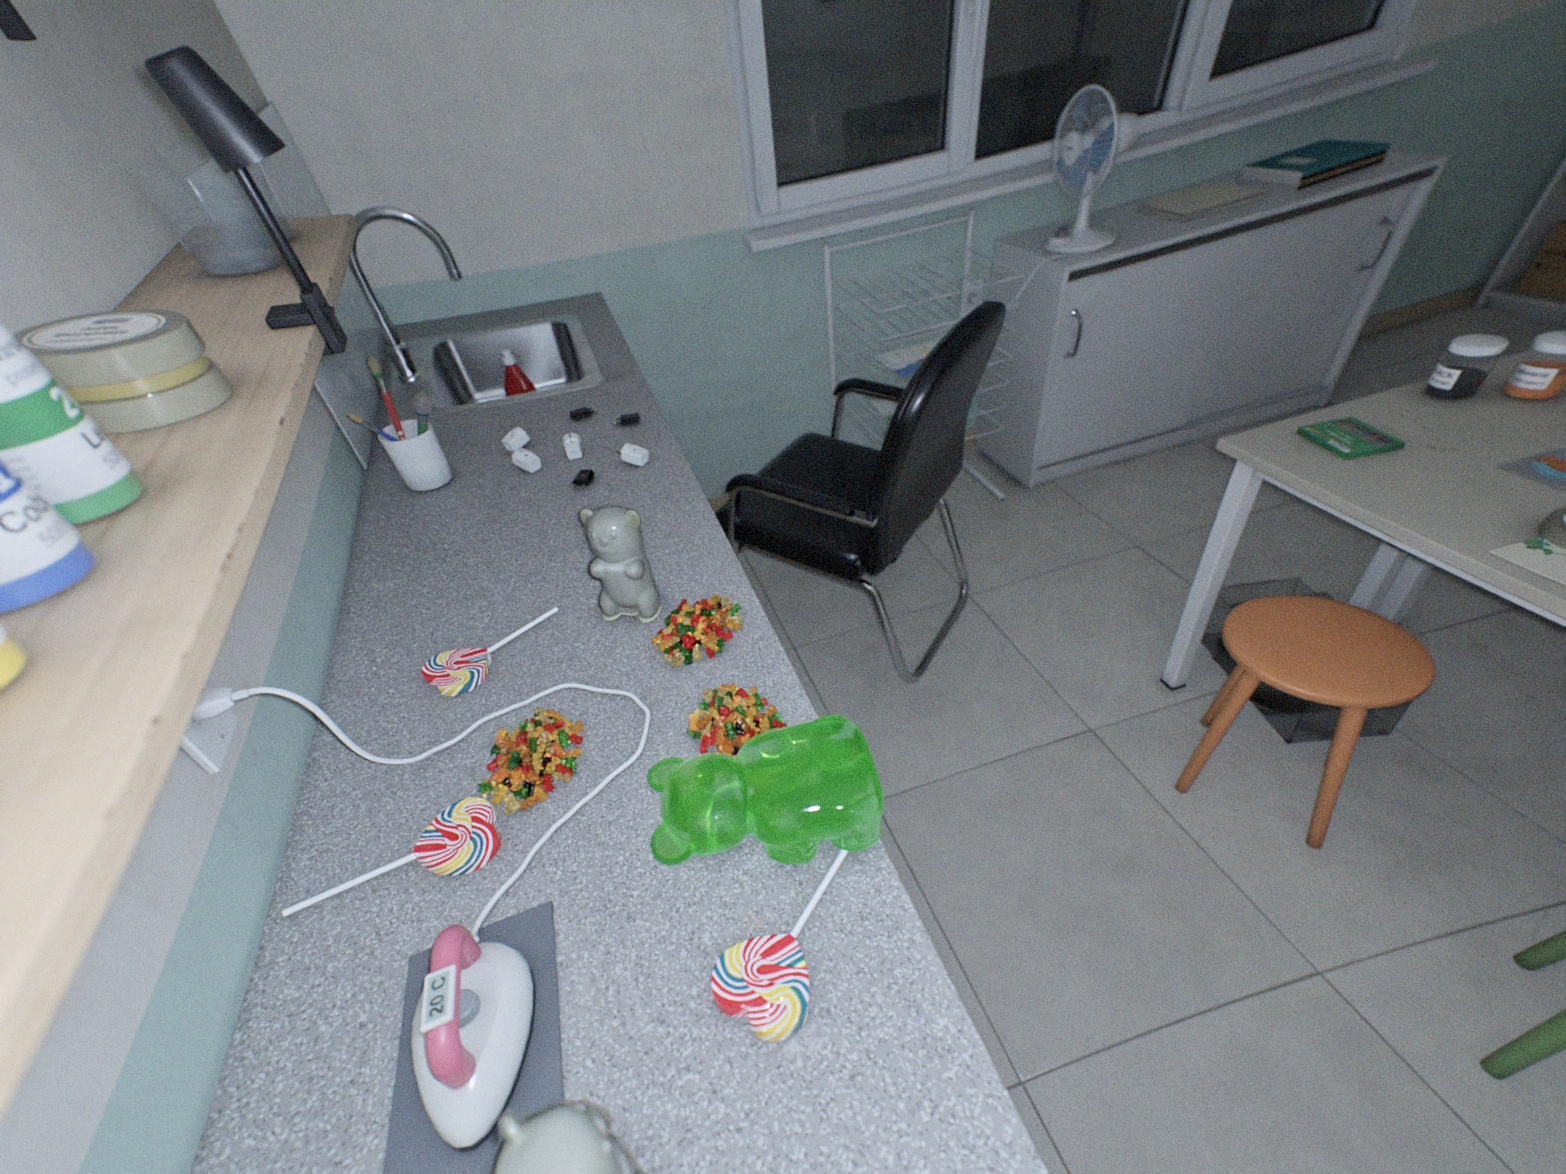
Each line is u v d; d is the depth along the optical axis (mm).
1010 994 1525
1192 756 1764
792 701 965
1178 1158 1341
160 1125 660
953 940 1607
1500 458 1478
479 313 2280
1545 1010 1486
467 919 789
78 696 415
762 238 2339
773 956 709
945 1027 668
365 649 1134
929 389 1534
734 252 2413
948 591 2458
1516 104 3050
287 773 943
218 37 1750
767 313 2559
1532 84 3023
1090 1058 1442
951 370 1582
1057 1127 1374
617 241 2294
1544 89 3052
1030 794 1850
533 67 2022
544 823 864
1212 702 1906
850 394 2842
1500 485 1419
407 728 1001
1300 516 2578
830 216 2442
